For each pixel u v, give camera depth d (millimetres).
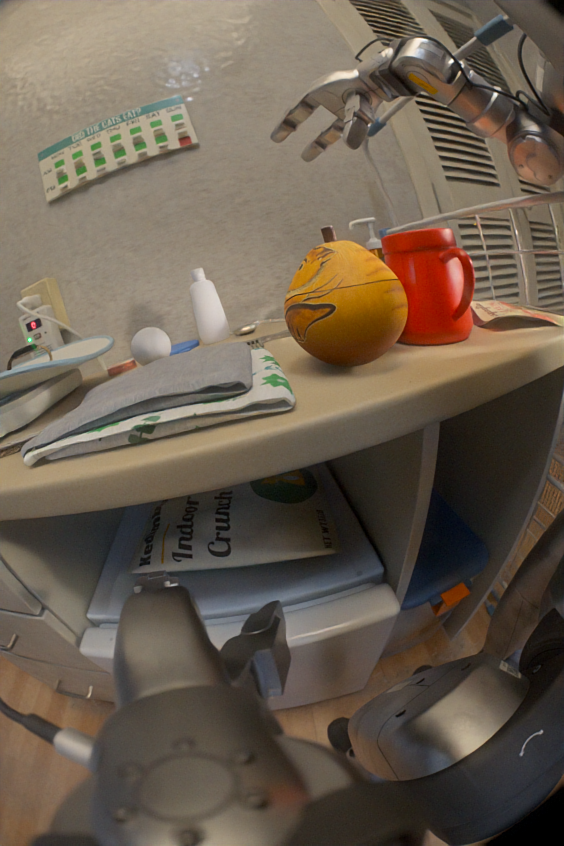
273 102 418
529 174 110
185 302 589
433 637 454
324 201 506
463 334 190
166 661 66
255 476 171
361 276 168
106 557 472
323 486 470
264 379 194
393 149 441
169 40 337
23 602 259
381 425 159
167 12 285
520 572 158
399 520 261
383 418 158
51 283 542
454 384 150
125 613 94
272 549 361
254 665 82
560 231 429
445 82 98
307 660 276
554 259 480
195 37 335
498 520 319
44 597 290
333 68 361
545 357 140
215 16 297
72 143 440
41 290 526
